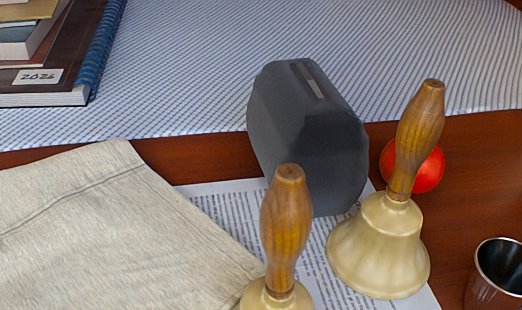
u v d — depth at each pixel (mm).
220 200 401
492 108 533
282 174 194
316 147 328
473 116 523
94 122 478
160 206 385
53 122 475
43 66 521
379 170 443
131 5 715
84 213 363
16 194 376
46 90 483
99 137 459
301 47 631
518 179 442
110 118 485
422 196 418
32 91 481
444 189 426
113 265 338
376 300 331
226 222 382
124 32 642
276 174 195
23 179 386
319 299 330
